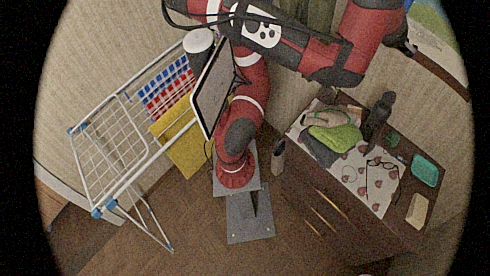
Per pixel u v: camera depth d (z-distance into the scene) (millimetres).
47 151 906
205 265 1444
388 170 818
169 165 1758
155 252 1509
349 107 956
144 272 1444
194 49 461
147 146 840
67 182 1086
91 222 1653
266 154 1821
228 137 680
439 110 693
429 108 725
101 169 1249
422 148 844
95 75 958
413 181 785
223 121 669
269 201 1610
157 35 1118
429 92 693
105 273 1447
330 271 1355
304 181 1097
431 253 892
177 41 1236
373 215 753
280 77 1381
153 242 1545
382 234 795
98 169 1231
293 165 1088
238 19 356
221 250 1485
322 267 1372
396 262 1228
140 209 1680
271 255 1441
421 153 838
